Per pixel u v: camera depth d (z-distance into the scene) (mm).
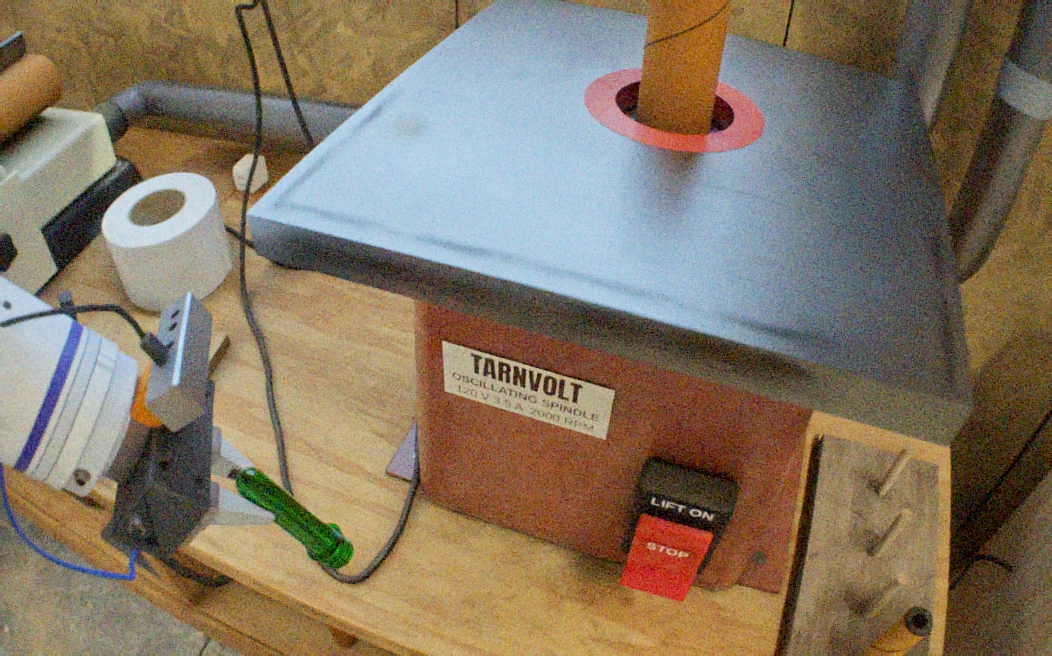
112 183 934
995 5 590
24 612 1233
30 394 324
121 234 772
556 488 568
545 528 612
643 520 482
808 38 711
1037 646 624
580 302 337
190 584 1097
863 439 726
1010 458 987
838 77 537
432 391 543
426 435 586
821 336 322
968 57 644
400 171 406
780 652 561
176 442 397
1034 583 691
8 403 316
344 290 866
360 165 410
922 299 344
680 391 457
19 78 776
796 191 407
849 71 549
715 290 342
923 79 585
